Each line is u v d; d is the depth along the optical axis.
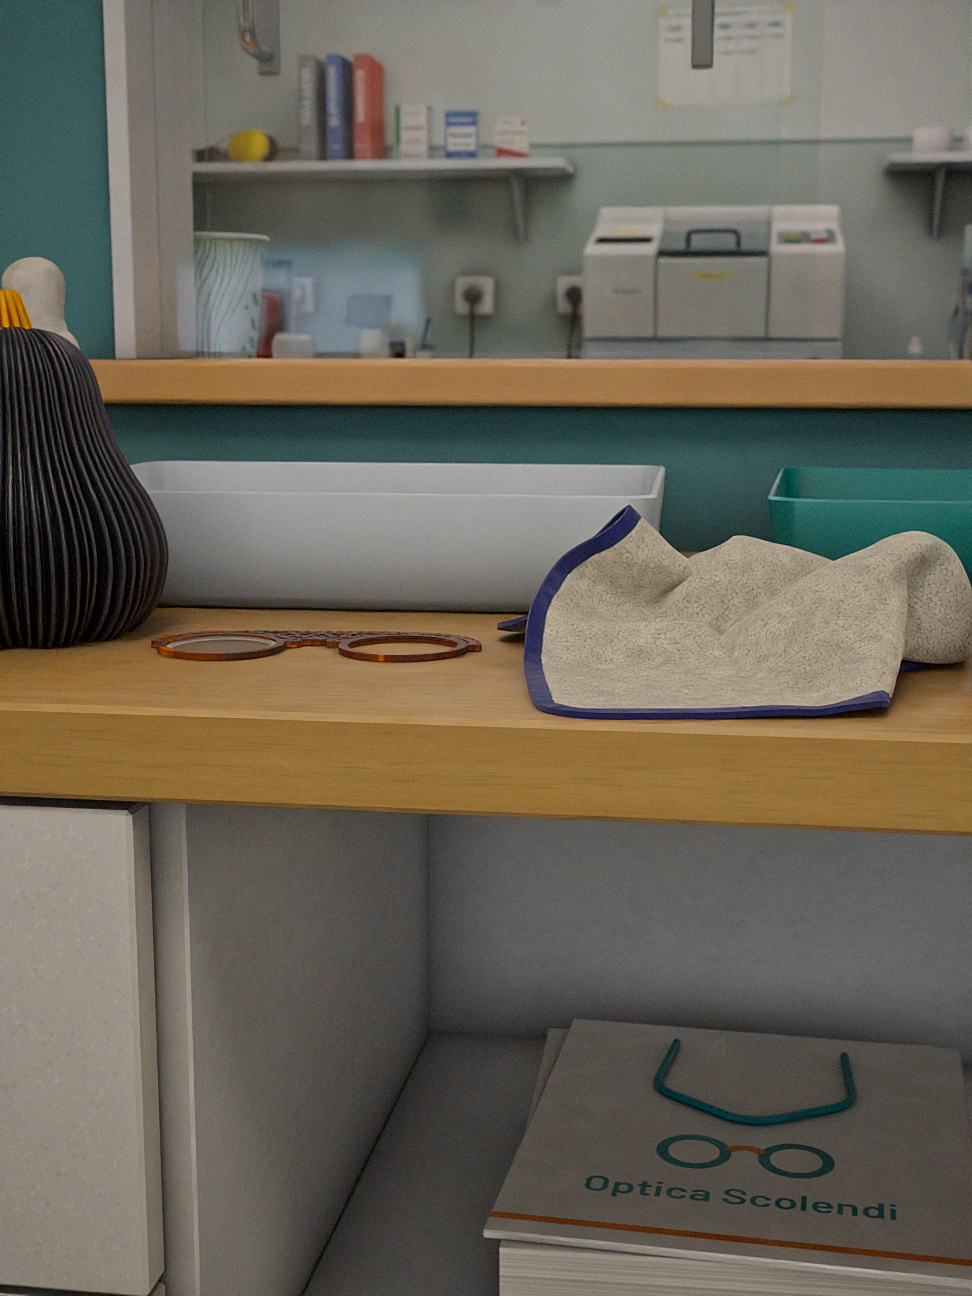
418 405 0.958
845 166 3.943
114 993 0.553
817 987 0.969
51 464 0.635
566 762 0.515
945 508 0.680
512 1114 0.896
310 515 0.718
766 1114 0.772
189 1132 0.580
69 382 0.643
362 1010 0.828
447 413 0.956
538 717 0.520
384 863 0.869
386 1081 0.888
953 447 0.918
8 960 0.557
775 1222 0.677
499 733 0.517
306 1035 0.724
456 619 0.708
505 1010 0.999
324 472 0.903
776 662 0.567
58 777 0.541
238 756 0.531
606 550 0.618
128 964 0.550
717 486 0.940
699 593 0.628
